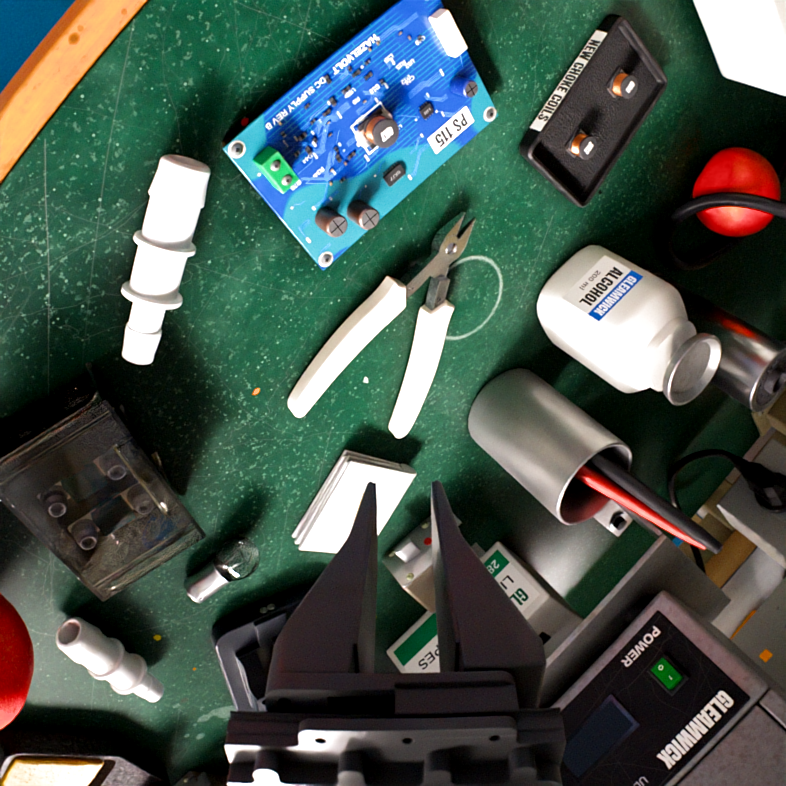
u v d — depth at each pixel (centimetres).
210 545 38.7
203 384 33.3
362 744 15.9
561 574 62.2
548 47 33.2
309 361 35.8
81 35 22.9
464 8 29.9
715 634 39.5
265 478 38.3
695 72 39.1
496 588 19.4
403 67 29.0
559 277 40.9
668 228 43.4
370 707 17.3
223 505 37.8
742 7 32.2
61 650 37.0
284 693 16.7
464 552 20.8
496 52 31.9
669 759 37.0
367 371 38.1
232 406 34.8
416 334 38.0
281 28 26.4
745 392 39.2
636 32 34.2
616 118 37.2
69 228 26.3
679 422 59.3
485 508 50.5
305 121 28.1
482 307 40.1
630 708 39.6
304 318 34.3
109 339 29.6
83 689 39.4
